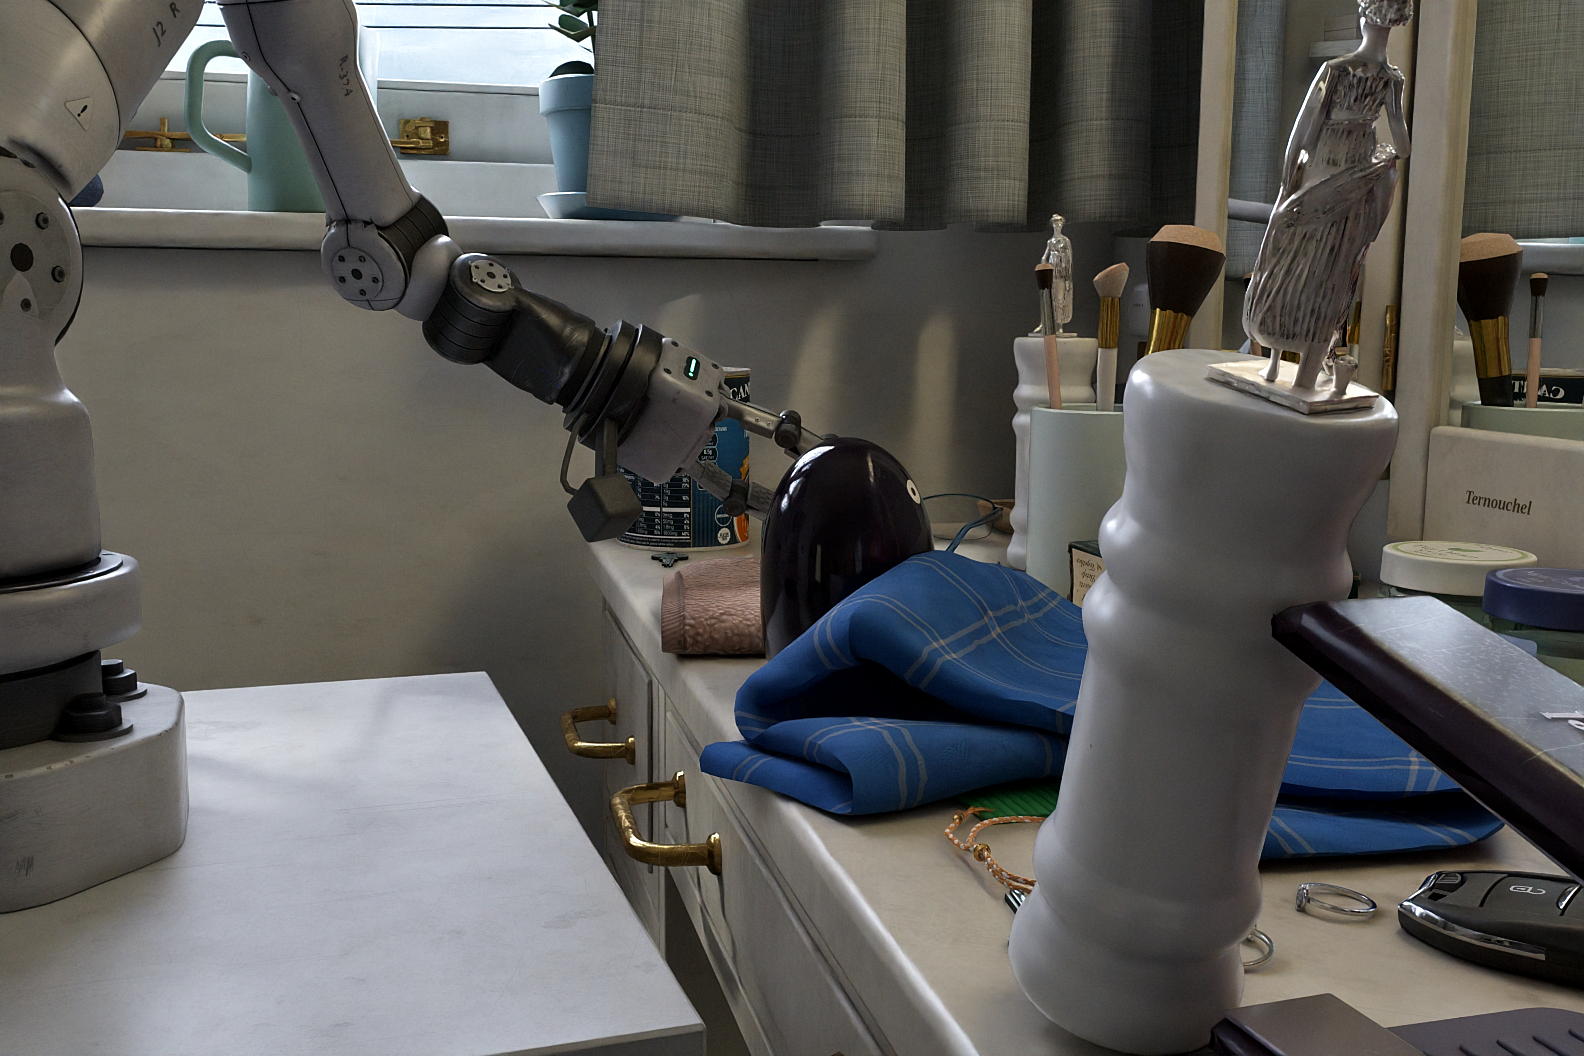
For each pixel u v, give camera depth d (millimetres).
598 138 949
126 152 1168
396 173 723
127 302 1053
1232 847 291
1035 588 641
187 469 1077
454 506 1126
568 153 1104
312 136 694
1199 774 283
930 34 1070
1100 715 292
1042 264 826
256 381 1080
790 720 517
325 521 1105
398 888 501
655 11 943
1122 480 777
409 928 469
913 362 1196
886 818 449
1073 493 785
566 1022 408
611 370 747
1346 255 258
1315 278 260
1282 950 358
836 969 447
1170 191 1088
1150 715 283
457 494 1125
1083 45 975
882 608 499
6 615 481
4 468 488
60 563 508
